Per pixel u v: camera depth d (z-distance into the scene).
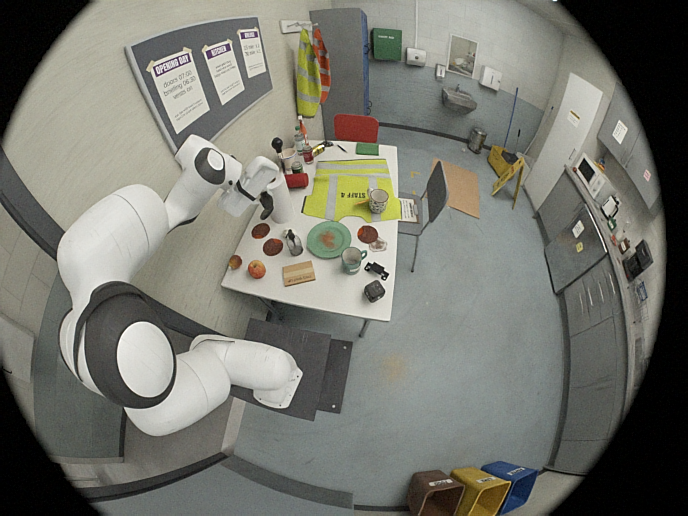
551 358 0.969
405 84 2.226
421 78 2.063
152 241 0.210
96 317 0.094
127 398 0.087
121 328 0.105
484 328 1.296
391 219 1.003
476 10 0.816
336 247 0.945
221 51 0.507
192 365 0.246
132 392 0.092
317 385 0.663
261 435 1.072
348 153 1.332
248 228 1.063
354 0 1.275
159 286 0.564
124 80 0.240
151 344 0.127
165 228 0.242
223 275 0.939
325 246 0.953
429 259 1.673
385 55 1.838
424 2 1.044
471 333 1.300
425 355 1.283
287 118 1.275
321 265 0.911
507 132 2.037
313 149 1.284
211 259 0.839
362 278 0.862
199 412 0.204
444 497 0.539
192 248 0.715
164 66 0.328
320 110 1.920
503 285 1.445
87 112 0.182
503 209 1.888
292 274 0.885
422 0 1.026
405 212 1.375
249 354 0.385
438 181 1.120
